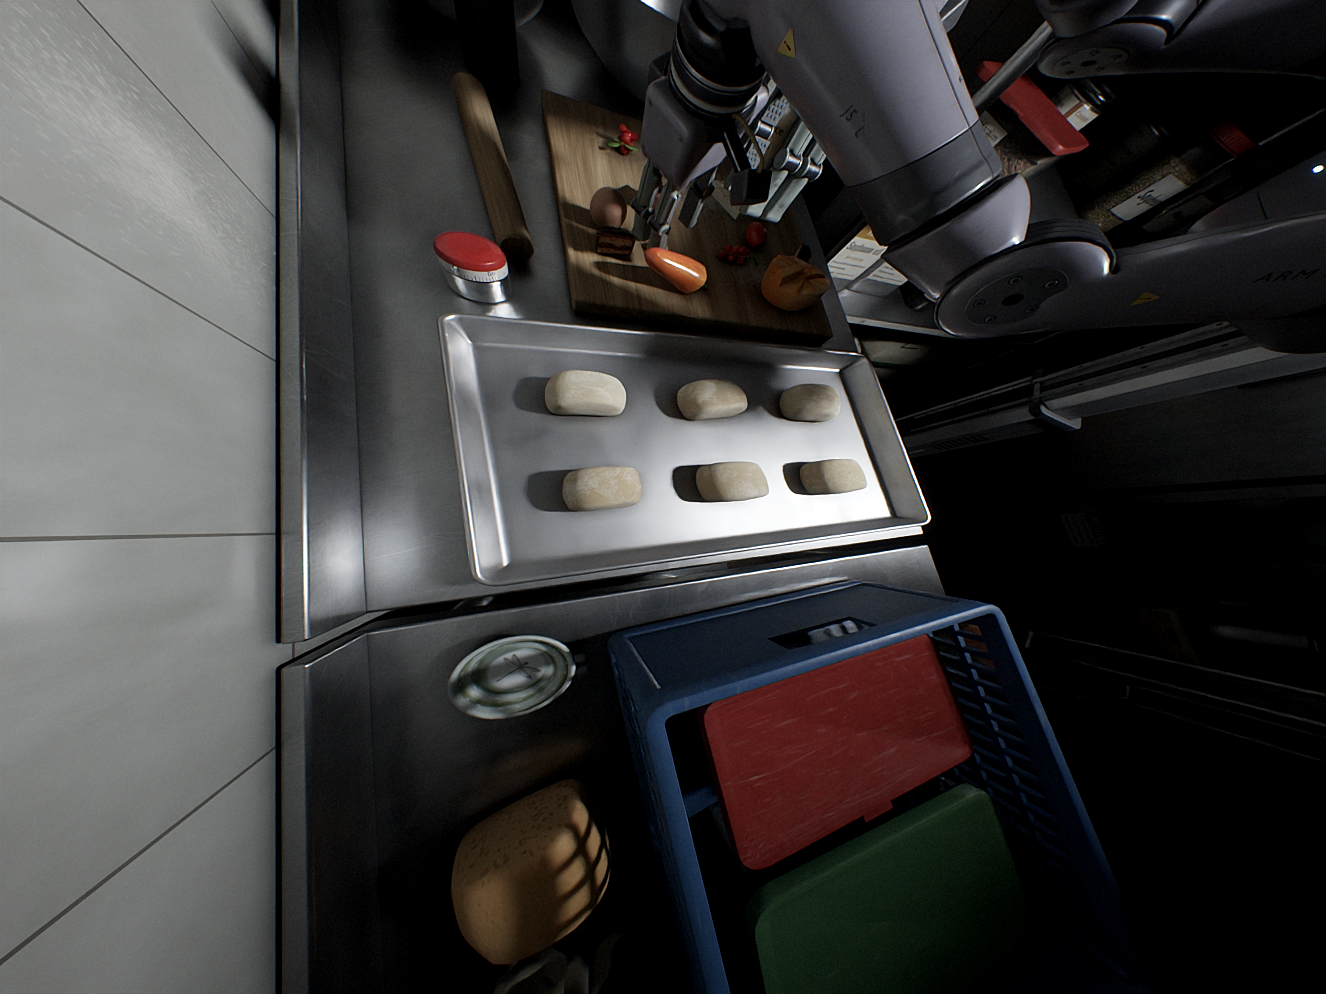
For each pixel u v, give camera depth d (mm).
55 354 130
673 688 205
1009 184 209
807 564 418
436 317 349
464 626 292
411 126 394
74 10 153
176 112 195
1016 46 631
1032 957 273
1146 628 1557
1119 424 1508
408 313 341
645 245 431
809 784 248
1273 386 1182
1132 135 747
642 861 290
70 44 150
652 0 513
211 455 185
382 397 315
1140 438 1461
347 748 227
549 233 418
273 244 258
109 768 127
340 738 222
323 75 340
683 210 374
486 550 288
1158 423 1413
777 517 417
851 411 505
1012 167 595
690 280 399
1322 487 1145
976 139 198
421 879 246
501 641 278
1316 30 272
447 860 253
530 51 483
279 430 235
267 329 239
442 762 265
